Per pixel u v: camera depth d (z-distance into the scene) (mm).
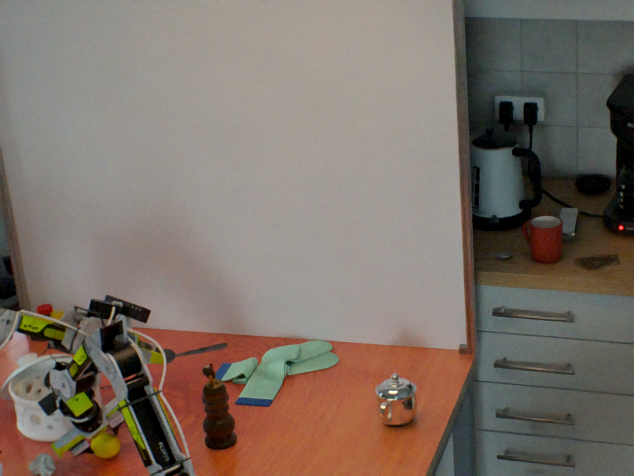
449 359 3494
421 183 3368
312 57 3301
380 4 3207
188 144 3476
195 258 3609
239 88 3379
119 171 3556
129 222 3612
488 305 3649
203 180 3508
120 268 3677
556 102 3981
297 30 3282
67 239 3679
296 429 3252
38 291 3771
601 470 3760
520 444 3797
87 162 3568
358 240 3473
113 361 2751
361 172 3394
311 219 3480
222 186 3502
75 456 3119
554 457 3784
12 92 3536
